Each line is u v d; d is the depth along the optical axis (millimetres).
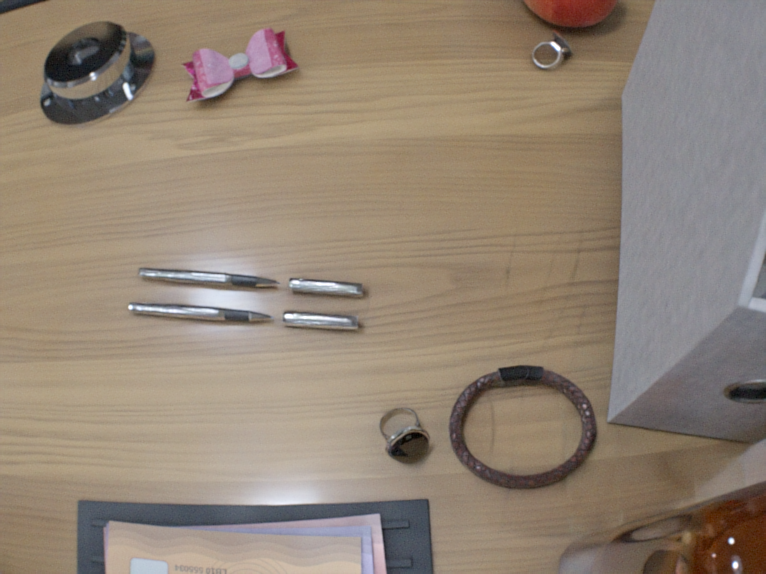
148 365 346
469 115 412
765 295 244
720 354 222
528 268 367
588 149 401
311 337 352
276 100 420
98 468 322
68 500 315
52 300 363
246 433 331
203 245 376
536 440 328
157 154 405
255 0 466
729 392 255
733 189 200
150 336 353
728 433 310
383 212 383
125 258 374
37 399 338
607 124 410
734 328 201
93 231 382
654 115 322
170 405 337
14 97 437
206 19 459
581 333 351
